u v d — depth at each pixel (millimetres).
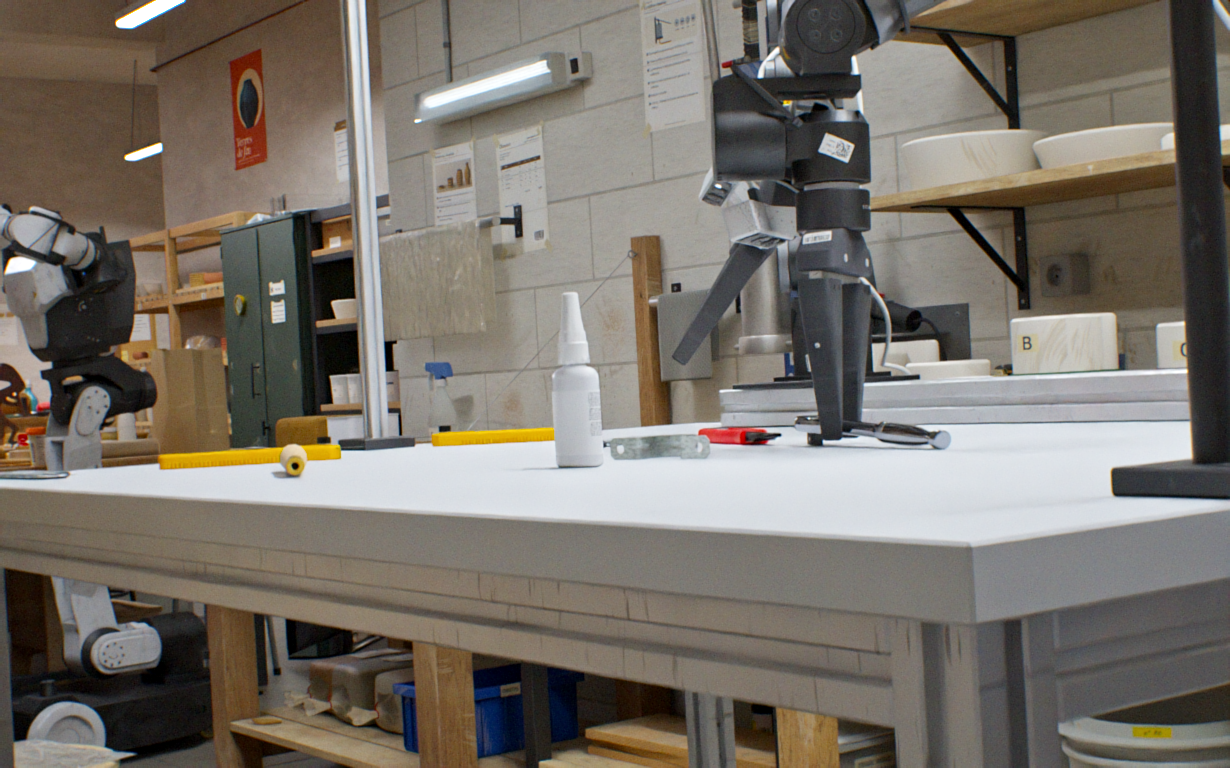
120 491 1229
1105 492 746
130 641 4919
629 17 3993
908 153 2957
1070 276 2974
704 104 3794
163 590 1174
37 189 12946
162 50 10431
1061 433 1318
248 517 1034
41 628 6239
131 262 4968
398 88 4839
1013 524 627
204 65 9963
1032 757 605
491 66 4460
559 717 3959
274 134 9293
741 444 1410
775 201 1610
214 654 4471
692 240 3849
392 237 4722
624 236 4045
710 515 740
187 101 10174
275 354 8262
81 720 4630
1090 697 622
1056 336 2429
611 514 776
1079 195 2933
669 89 3888
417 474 1237
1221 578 652
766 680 676
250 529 1032
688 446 1241
